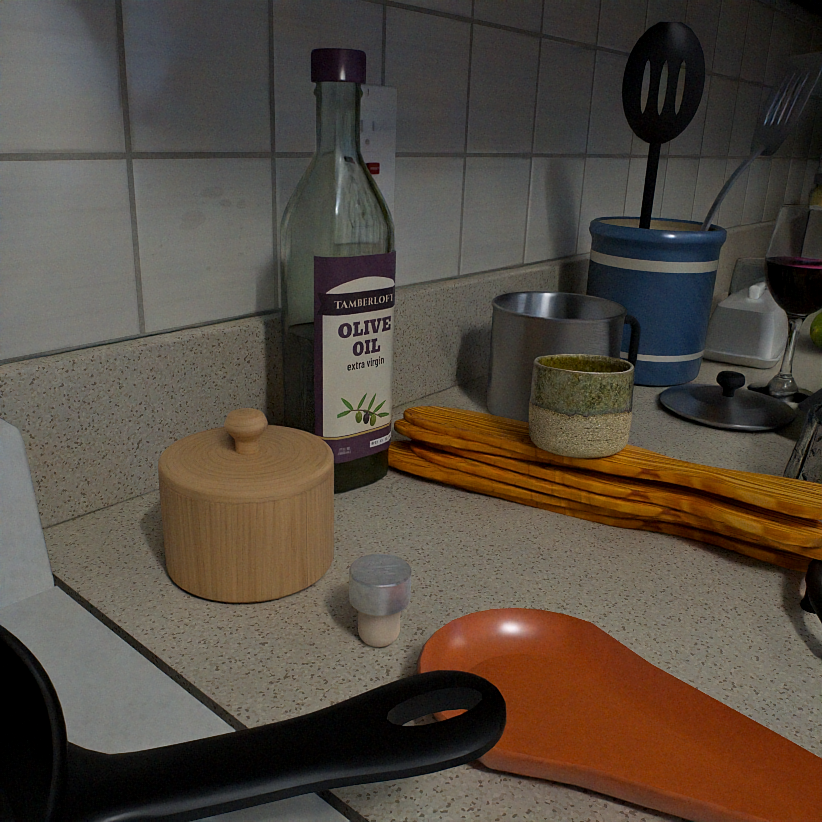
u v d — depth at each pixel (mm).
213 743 222
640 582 427
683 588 422
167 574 419
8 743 256
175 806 203
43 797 216
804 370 841
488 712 229
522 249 807
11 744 254
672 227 816
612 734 310
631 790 271
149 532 462
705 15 1001
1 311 427
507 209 769
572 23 776
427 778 292
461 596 409
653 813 279
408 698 236
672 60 621
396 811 277
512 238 788
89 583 408
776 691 344
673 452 607
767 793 282
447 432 540
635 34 876
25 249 428
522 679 340
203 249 516
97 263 462
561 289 852
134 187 469
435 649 343
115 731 309
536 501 507
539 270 808
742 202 1272
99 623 376
